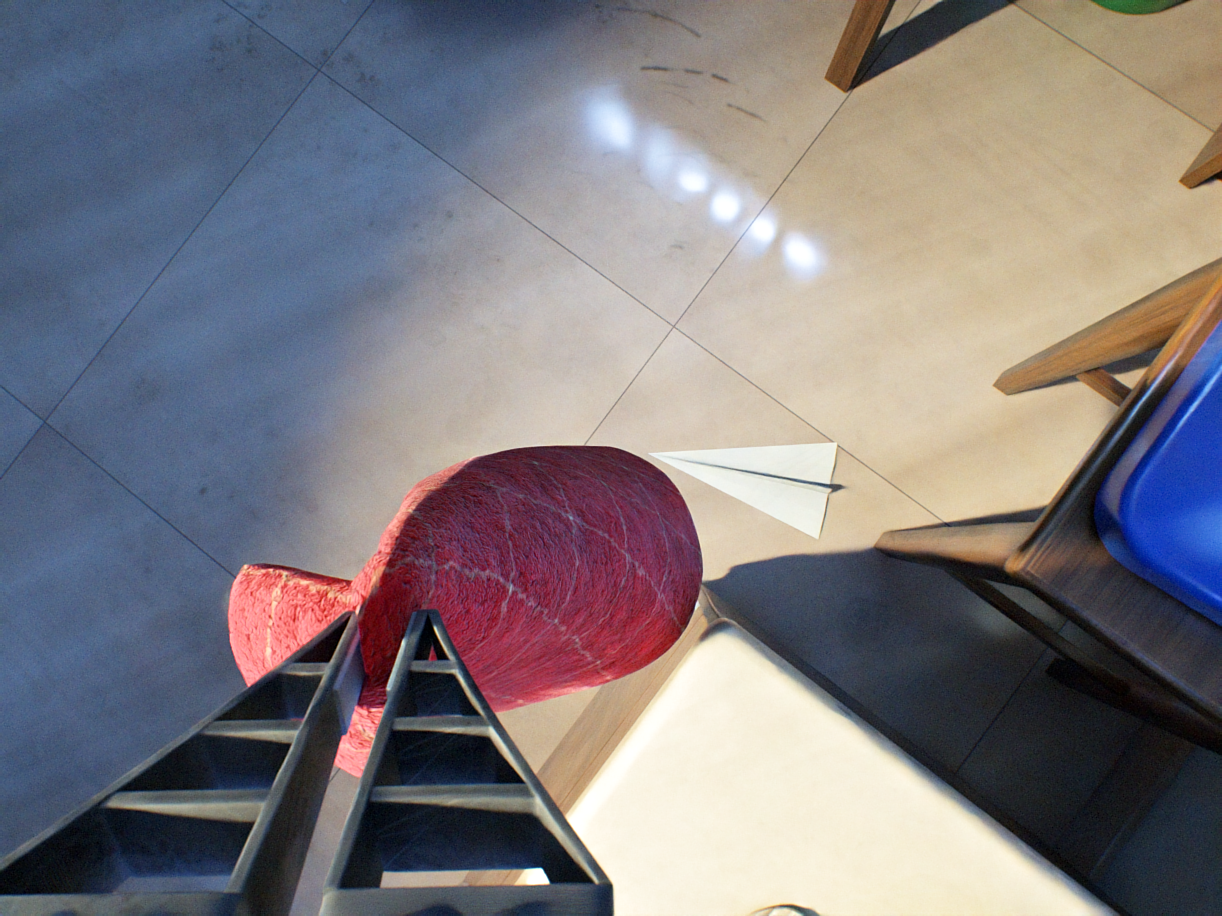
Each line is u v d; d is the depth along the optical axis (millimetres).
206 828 126
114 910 107
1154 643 540
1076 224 1063
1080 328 1051
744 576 1052
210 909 107
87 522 1113
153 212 1145
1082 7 1086
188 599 1095
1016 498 1039
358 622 156
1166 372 555
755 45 1110
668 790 310
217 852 128
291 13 1157
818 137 1094
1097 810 975
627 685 675
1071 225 1063
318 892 1052
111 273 1141
